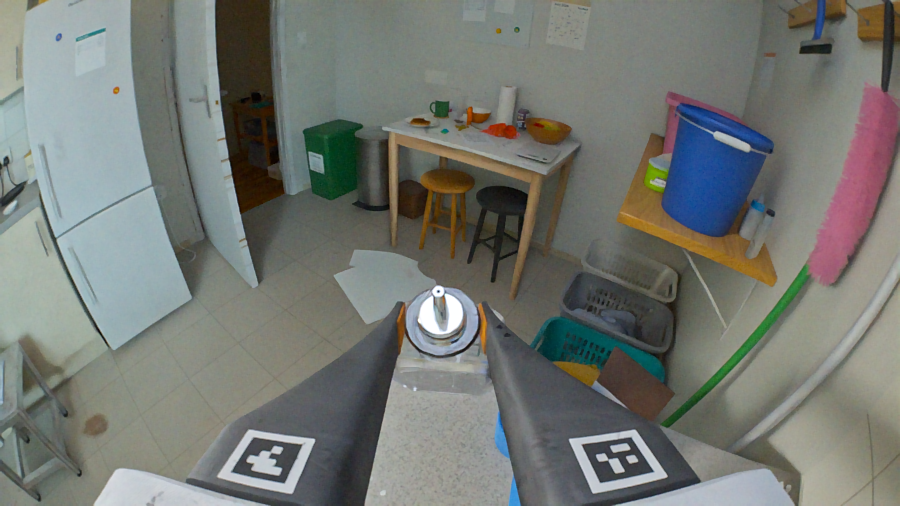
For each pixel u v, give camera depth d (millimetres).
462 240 2345
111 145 998
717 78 1324
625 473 63
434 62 2128
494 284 2018
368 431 92
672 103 1095
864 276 285
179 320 1537
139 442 961
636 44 1476
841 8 277
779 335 540
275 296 1779
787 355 476
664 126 1594
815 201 513
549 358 1553
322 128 2488
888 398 145
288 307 1726
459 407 384
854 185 276
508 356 126
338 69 2564
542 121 1821
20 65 476
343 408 90
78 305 1037
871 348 223
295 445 72
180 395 1200
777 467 340
